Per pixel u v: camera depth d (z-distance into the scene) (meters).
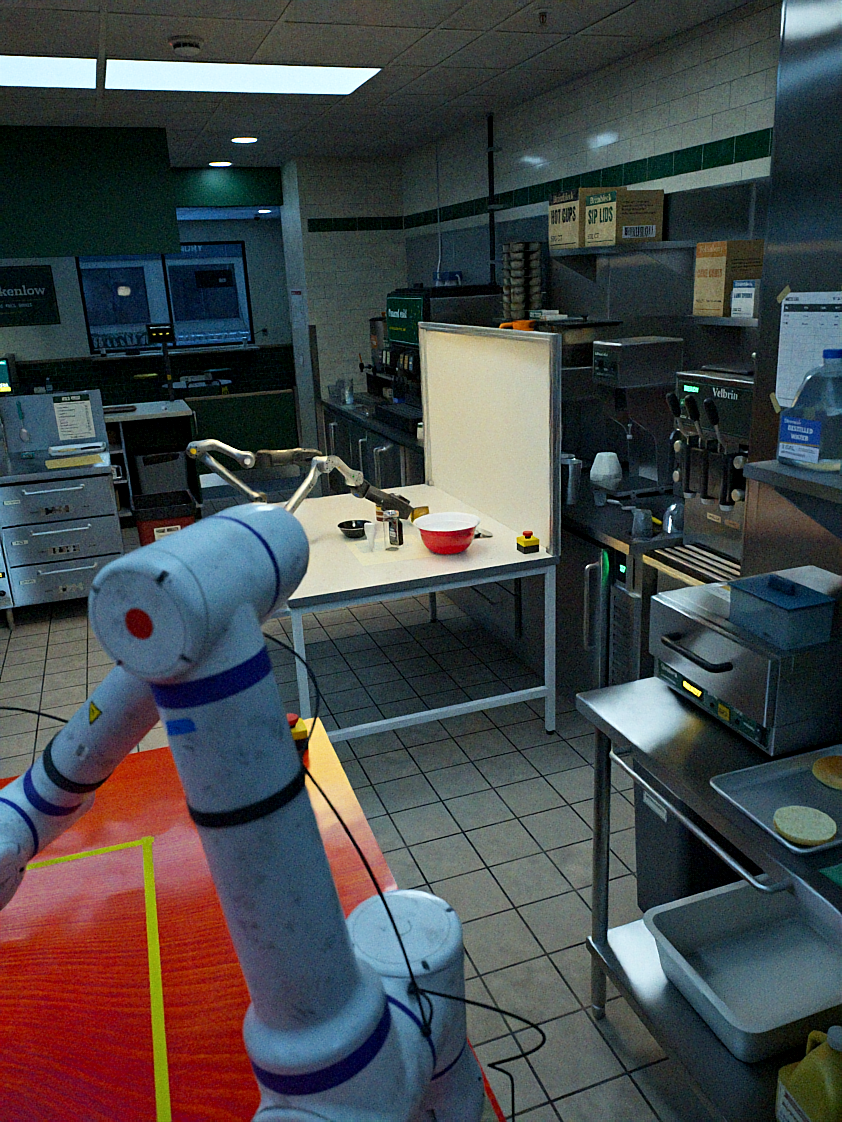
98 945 1.547
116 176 5.238
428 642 4.629
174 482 7.155
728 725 1.819
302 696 3.211
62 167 5.133
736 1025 1.792
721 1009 1.831
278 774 0.856
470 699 3.990
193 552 0.805
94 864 1.764
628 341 3.554
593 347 3.681
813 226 2.091
